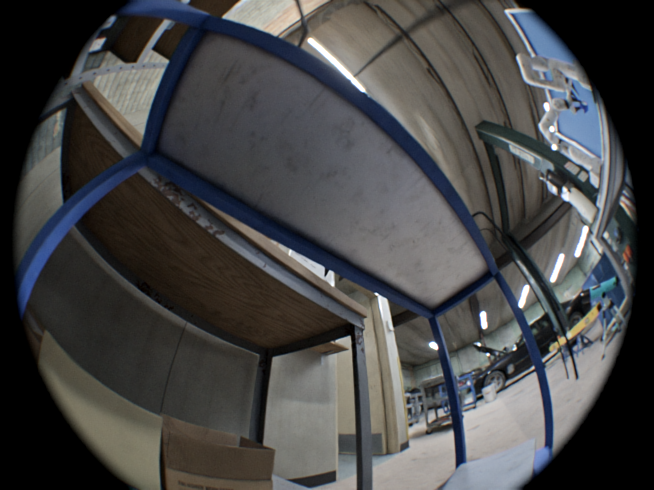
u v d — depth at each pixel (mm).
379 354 2012
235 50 162
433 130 2459
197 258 470
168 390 440
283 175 304
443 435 1180
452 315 5707
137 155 210
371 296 2565
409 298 524
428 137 2566
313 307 605
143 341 475
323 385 1064
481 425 907
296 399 864
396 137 237
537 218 3321
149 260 485
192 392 515
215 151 269
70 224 90
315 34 1708
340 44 1811
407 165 288
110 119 183
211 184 308
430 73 2004
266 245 456
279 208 345
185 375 541
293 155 282
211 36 134
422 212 345
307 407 873
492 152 2434
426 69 1969
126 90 506
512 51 946
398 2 1089
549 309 1964
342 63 1937
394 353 2051
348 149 276
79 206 102
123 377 312
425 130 2504
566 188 785
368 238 388
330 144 271
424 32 1443
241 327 736
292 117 243
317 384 1037
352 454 1226
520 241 3555
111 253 469
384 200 332
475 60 1571
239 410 611
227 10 371
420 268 448
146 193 331
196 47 140
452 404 339
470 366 7566
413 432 1953
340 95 221
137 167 217
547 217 2956
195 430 292
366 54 1869
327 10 1320
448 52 1599
